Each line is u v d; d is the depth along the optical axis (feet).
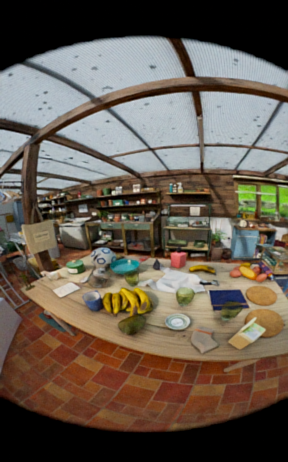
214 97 1.331
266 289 1.719
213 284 2.270
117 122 2.918
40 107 1.271
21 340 1.848
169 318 1.498
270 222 7.277
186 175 8.499
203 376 1.190
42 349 1.810
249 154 4.444
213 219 8.837
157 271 3.013
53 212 13.245
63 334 2.683
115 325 1.417
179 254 3.045
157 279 2.661
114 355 2.139
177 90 0.991
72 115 1.653
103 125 3.012
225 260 7.917
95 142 4.230
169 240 9.560
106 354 2.152
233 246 8.012
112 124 3.015
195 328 1.282
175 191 8.701
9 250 7.618
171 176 8.881
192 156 5.964
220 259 7.682
